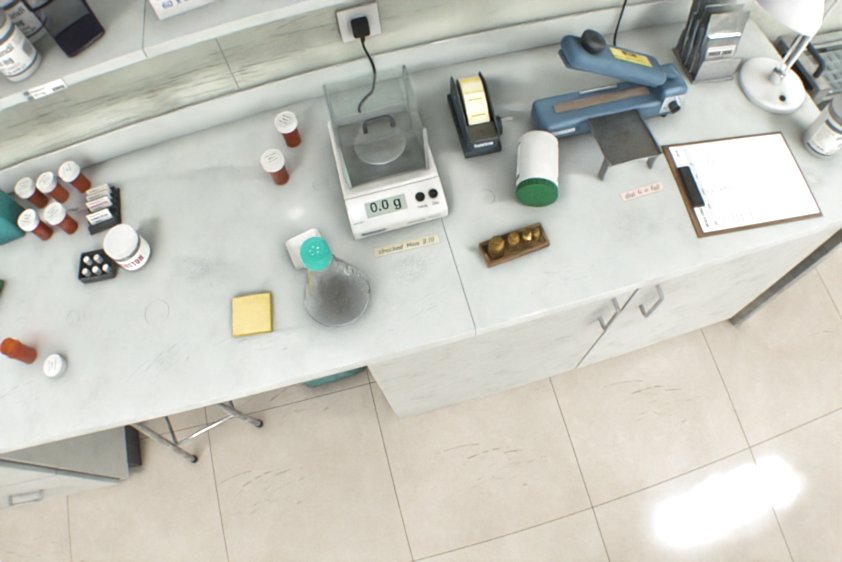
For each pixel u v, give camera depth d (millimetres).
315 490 1738
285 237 1098
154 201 1155
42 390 988
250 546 1669
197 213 1135
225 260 1085
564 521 1656
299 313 1030
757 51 1252
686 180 1090
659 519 1635
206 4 769
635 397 1804
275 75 1164
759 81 1185
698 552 1580
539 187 1029
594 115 1114
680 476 1685
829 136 1052
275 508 1718
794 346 1833
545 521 1661
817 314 1876
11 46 689
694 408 1773
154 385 984
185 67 1069
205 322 1032
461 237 1077
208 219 1127
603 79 1226
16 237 1131
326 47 1134
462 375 1379
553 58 1259
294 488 1744
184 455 1702
